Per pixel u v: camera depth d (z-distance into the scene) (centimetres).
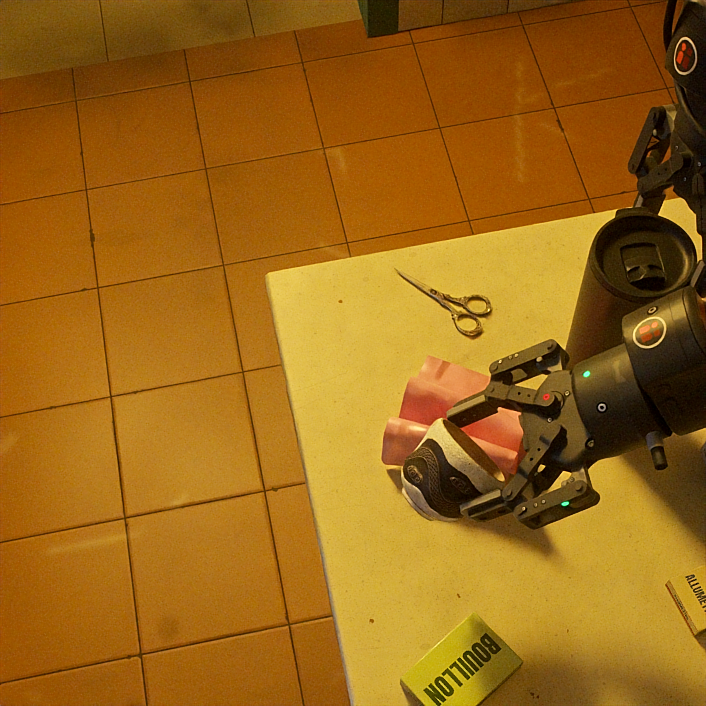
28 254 197.4
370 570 89.3
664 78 212.2
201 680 161.5
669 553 89.2
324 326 100.0
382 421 95.4
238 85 214.5
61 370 186.2
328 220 199.0
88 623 166.0
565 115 208.7
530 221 197.7
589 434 71.5
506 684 84.8
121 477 176.9
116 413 182.2
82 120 211.5
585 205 198.9
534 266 102.4
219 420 181.1
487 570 89.0
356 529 90.9
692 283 77.5
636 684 84.5
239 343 187.7
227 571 169.1
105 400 183.4
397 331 99.5
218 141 208.2
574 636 86.3
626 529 90.3
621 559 89.1
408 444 89.3
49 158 207.4
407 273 102.4
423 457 77.0
